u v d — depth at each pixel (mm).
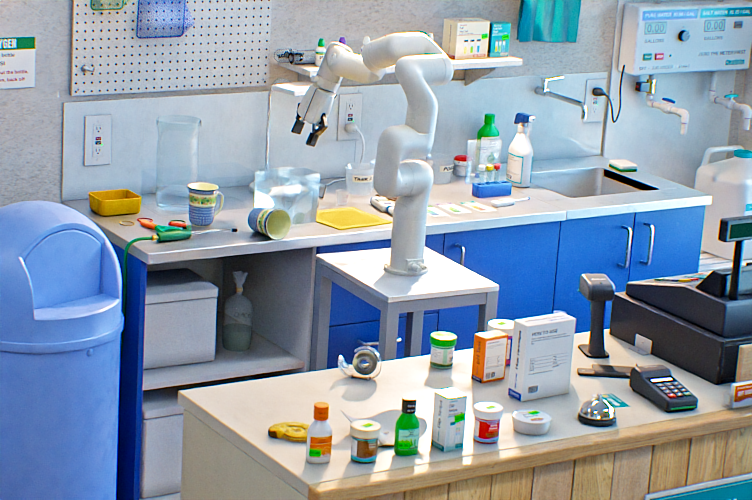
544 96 6679
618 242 6330
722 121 7204
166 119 5986
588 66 6817
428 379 4539
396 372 4572
